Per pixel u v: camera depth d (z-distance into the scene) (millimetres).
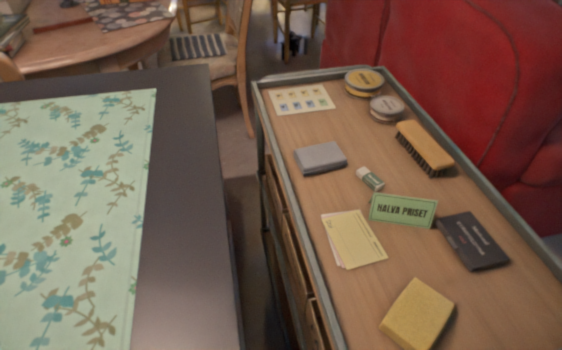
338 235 575
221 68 1699
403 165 697
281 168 667
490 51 870
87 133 717
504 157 995
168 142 695
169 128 727
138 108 780
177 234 536
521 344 453
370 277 524
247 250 1521
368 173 663
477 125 971
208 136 707
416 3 1129
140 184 612
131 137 706
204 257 507
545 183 1081
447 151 725
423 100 1194
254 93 871
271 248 1330
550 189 1146
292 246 829
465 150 1041
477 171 654
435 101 1124
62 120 751
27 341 425
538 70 816
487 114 933
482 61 902
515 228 579
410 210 578
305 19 3350
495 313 482
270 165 1100
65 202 584
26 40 1288
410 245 563
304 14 3439
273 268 1269
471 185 656
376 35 1493
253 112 2263
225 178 1838
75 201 586
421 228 587
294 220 597
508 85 863
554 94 861
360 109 838
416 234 578
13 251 517
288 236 863
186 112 768
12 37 1187
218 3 3134
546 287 508
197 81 862
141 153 671
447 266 535
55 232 541
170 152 673
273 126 794
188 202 582
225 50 1744
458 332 465
